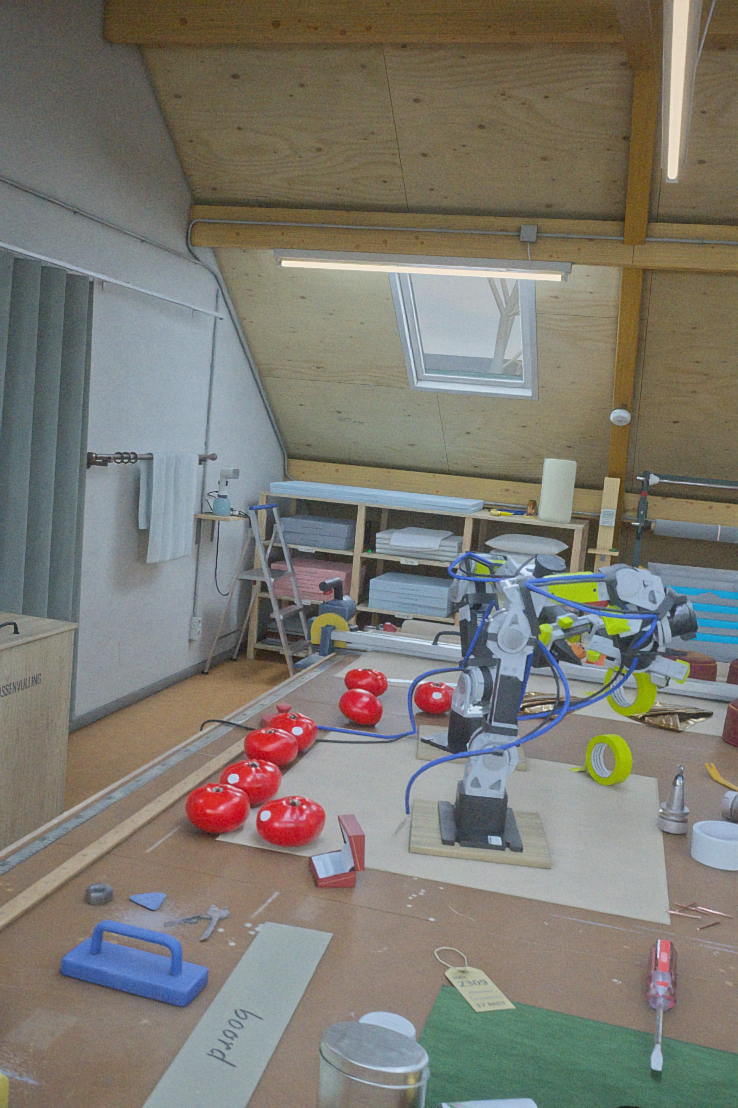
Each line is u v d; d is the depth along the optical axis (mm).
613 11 4065
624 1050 1160
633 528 7359
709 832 1790
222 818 1626
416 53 4609
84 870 1492
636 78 4368
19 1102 987
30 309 4079
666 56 2305
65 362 4432
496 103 4730
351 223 5401
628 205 4880
